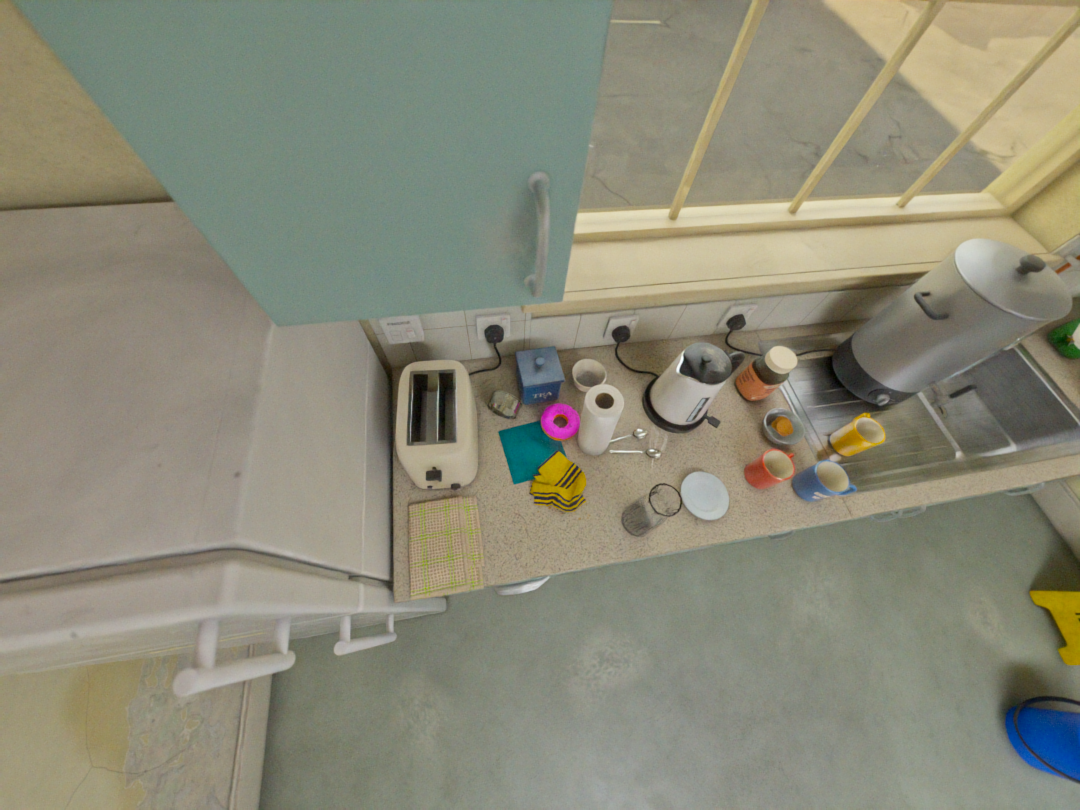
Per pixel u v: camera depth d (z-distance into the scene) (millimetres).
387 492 948
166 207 588
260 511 431
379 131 318
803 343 1252
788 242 1112
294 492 509
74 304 498
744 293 1045
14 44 446
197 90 275
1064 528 1960
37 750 759
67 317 488
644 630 1659
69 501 390
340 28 260
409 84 293
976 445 1323
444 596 1667
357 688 1502
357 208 371
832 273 1065
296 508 509
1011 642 1731
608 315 1068
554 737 1474
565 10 271
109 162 565
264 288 433
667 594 1730
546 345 1142
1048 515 2013
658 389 1035
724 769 1464
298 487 521
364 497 780
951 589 1820
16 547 369
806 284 1055
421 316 946
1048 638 1749
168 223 573
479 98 309
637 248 1058
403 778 1392
